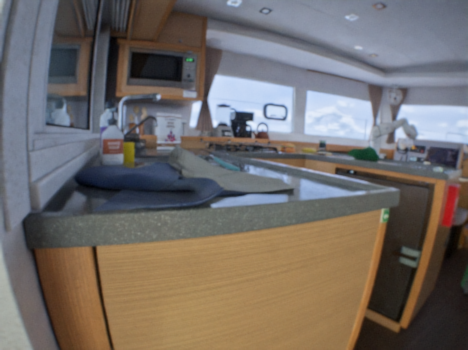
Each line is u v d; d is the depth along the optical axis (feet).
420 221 3.490
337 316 1.576
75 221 0.784
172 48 5.845
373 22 5.454
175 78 5.972
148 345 1.019
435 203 3.311
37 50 0.725
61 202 1.086
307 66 8.874
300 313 1.395
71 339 0.855
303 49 7.199
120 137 2.570
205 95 7.544
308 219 1.213
